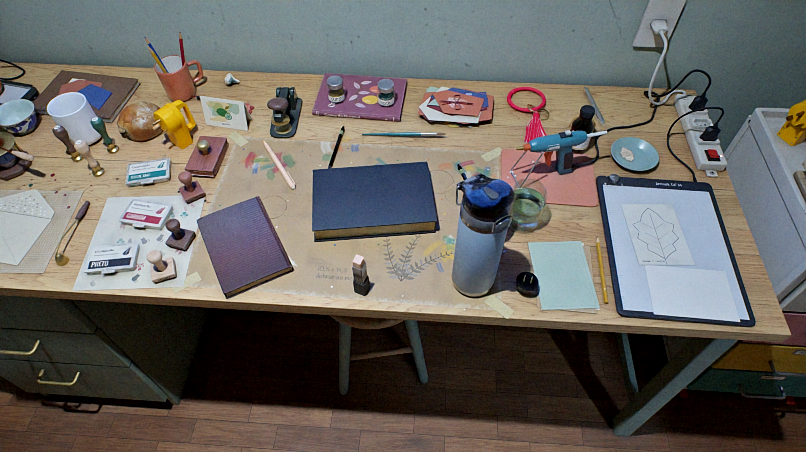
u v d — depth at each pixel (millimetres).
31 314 1131
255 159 1202
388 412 1608
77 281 1014
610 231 1067
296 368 1692
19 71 1397
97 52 1396
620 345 1585
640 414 1411
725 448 1542
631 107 1301
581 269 1022
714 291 984
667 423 1585
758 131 1203
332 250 1053
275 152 1215
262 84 1360
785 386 1443
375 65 1368
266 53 1362
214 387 1657
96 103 1292
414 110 1299
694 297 977
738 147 1285
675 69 1317
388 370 1687
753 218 1211
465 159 1199
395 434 1570
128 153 1216
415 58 1343
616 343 1738
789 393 1479
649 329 962
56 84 1339
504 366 1693
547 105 1307
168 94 1303
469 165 1188
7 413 1612
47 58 1423
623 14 1212
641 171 1175
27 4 1297
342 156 1206
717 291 984
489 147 1222
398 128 1261
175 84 1272
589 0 1191
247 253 1024
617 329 970
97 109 1282
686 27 1227
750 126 1234
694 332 959
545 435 1566
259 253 1024
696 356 1119
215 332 1768
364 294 986
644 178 1152
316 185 1101
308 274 1021
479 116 1256
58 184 1161
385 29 1284
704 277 1002
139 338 1377
